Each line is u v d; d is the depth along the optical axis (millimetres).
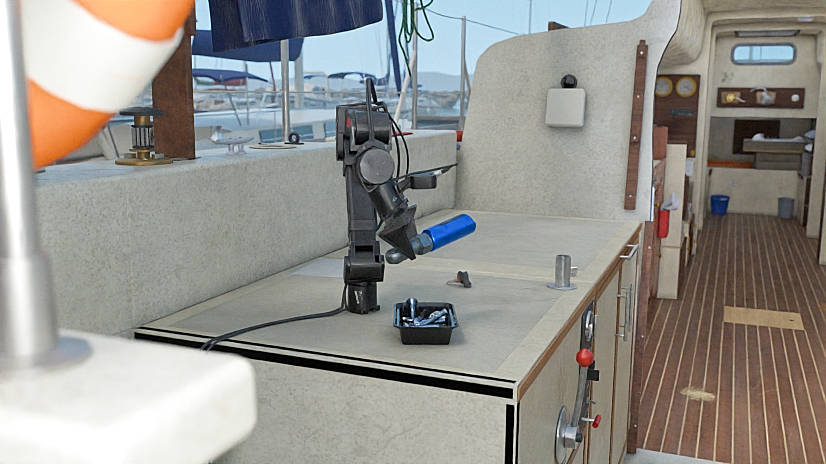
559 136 3128
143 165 1623
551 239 2485
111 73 482
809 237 7413
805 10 6008
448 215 2953
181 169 1632
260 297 1760
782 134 9357
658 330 4462
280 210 2000
